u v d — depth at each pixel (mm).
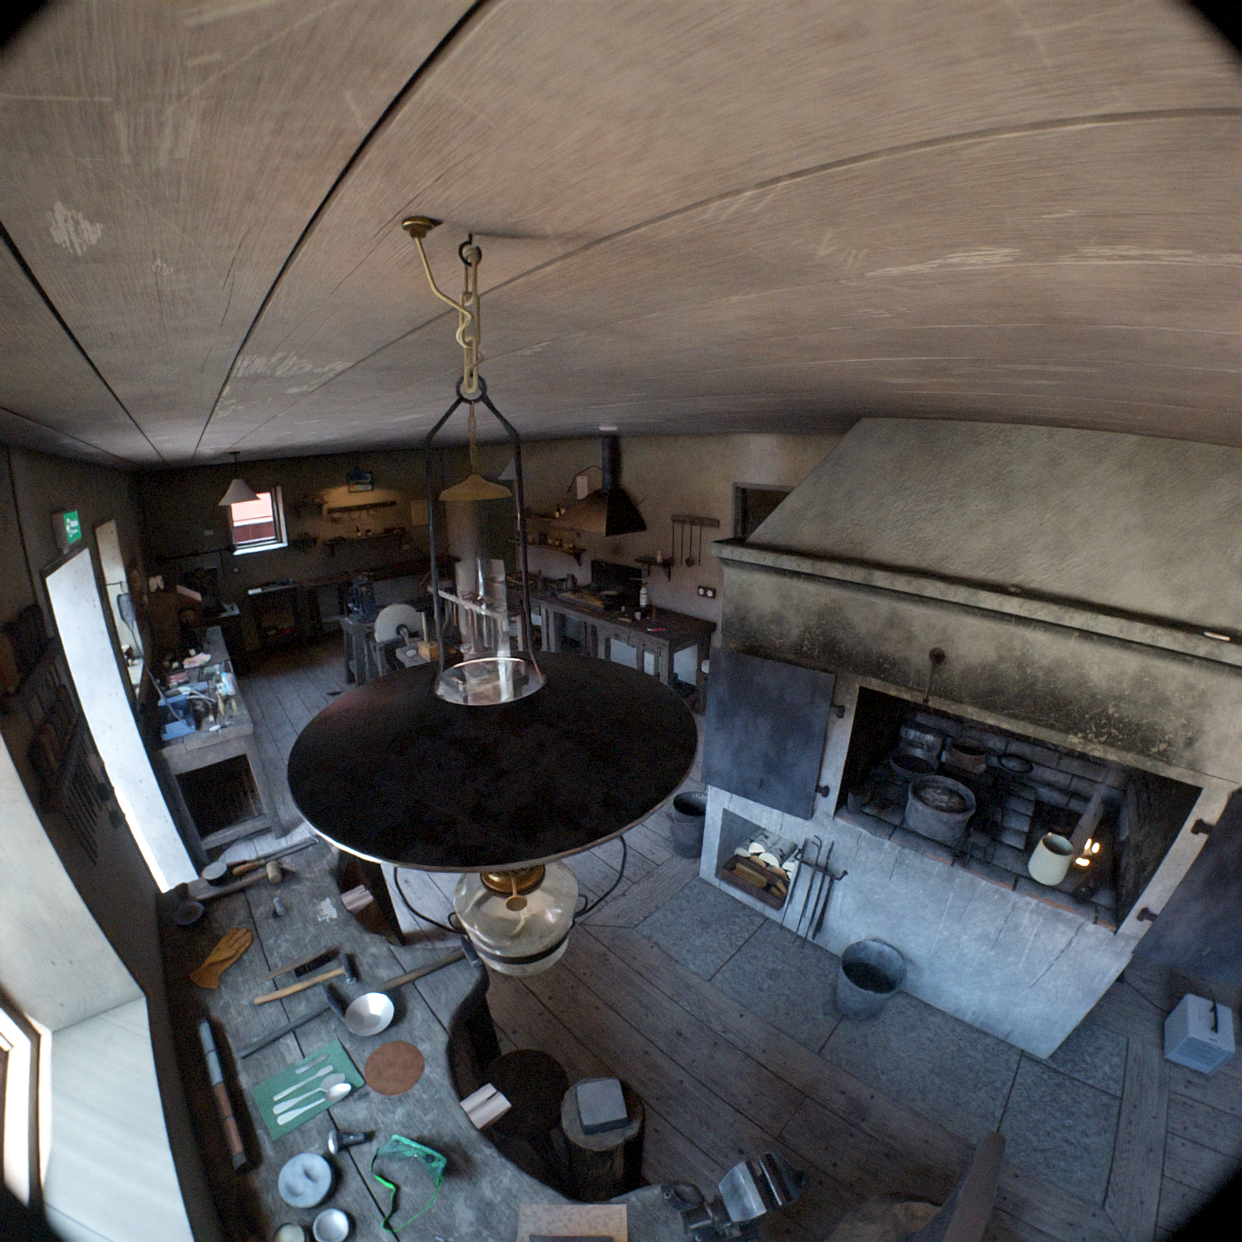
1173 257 235
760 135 220
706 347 809
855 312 542
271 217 272
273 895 1573
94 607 1888
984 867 1677
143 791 2154
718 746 2346
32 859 741
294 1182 713
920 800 1967
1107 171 176
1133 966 1723
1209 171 140
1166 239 217
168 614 3740
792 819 2240
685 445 4319
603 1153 968
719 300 546
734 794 2352
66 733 1034
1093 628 1226
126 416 960
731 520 4146
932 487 1676
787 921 2368
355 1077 1004
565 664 531
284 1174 721
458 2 126
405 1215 709
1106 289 326
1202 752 1053
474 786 347
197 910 1439
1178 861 1112
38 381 501
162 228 245
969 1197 586
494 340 737
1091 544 1299
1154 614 1153
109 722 2000
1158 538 1159
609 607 4794
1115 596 1237
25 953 716
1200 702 1051
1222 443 1001
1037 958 1481
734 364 955
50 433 942
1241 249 190
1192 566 1084
